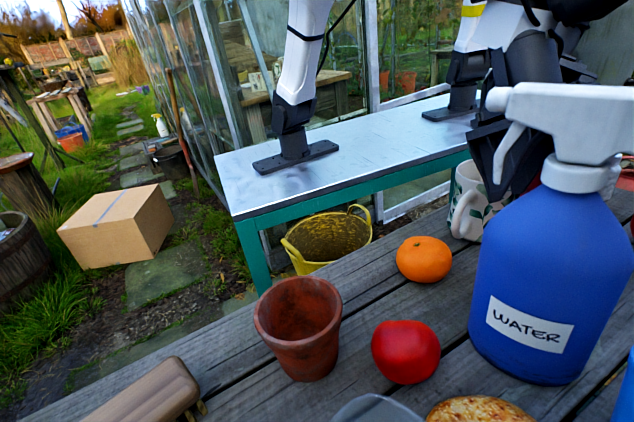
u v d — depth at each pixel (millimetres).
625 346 312
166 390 298
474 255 449
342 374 333
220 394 335
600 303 229
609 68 1712
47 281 1669
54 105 9737
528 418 247
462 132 720
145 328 1514
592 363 303
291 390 327
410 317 379
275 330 347
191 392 296
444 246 406
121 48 10106
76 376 1343
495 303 277
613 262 214
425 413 289
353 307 405
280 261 1705
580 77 427
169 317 1550
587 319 238
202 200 2594
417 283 422
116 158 4002
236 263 1824
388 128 820
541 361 273
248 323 409
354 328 378
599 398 278
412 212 1971
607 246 213
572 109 196
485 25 336
